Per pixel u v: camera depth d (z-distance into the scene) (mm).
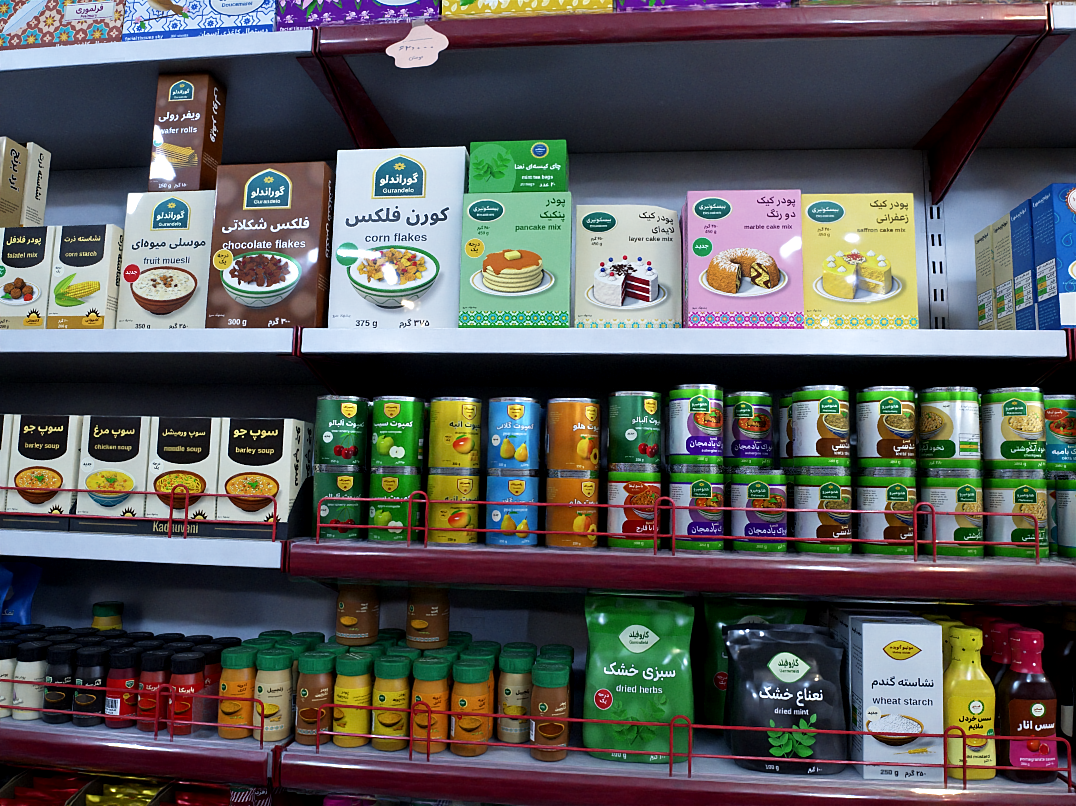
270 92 1132
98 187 1433
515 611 1265
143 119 1224
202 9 1061
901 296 933
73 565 1356
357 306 1006
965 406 899
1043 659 1015
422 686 940
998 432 906
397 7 1029
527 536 947
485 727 936
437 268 1000
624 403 945
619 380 1183
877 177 1278
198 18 1060
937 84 1061
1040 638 869
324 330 972
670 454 956
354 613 1031
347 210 1022
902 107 1132
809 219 956
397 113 1196
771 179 1297
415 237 1008
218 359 1043
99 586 1347
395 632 1125
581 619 1252
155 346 995
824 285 945
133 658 994
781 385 1202
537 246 969
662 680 920
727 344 916
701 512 919
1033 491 881
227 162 1398
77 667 994
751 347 913
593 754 927
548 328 942
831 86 1079
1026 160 1255
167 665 989
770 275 938
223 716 958
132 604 1336
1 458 1025
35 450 1021
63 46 1061
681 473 934
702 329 921
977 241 1104
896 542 882
